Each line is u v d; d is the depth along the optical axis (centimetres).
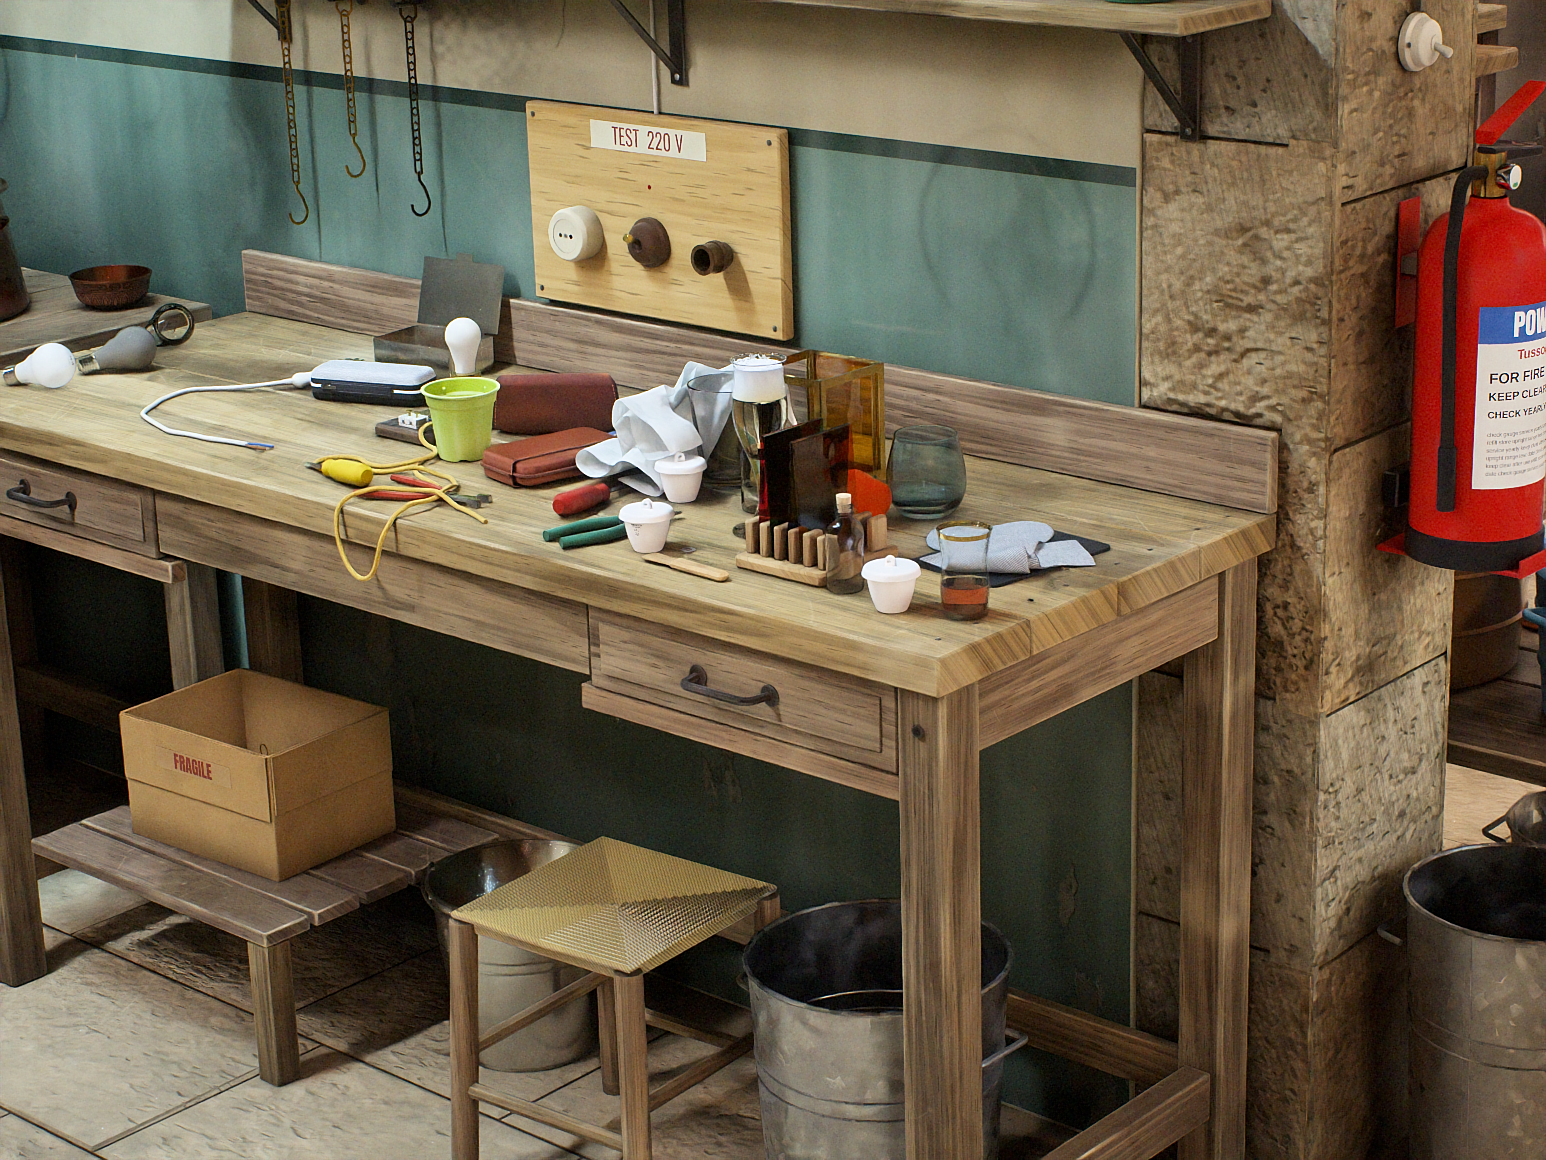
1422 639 348.4
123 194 456.5
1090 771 357.5
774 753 309.4
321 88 419.6
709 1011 408.8
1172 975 357.2
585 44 383.2
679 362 383.4
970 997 304.1
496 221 402.6
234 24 428.9
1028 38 336.7
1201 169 325.8
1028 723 305.0
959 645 291.0
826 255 364.8
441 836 414.3
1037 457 348.3
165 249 453.0
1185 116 322.4
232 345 420.1
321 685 454.3
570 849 405.4
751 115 367.3
